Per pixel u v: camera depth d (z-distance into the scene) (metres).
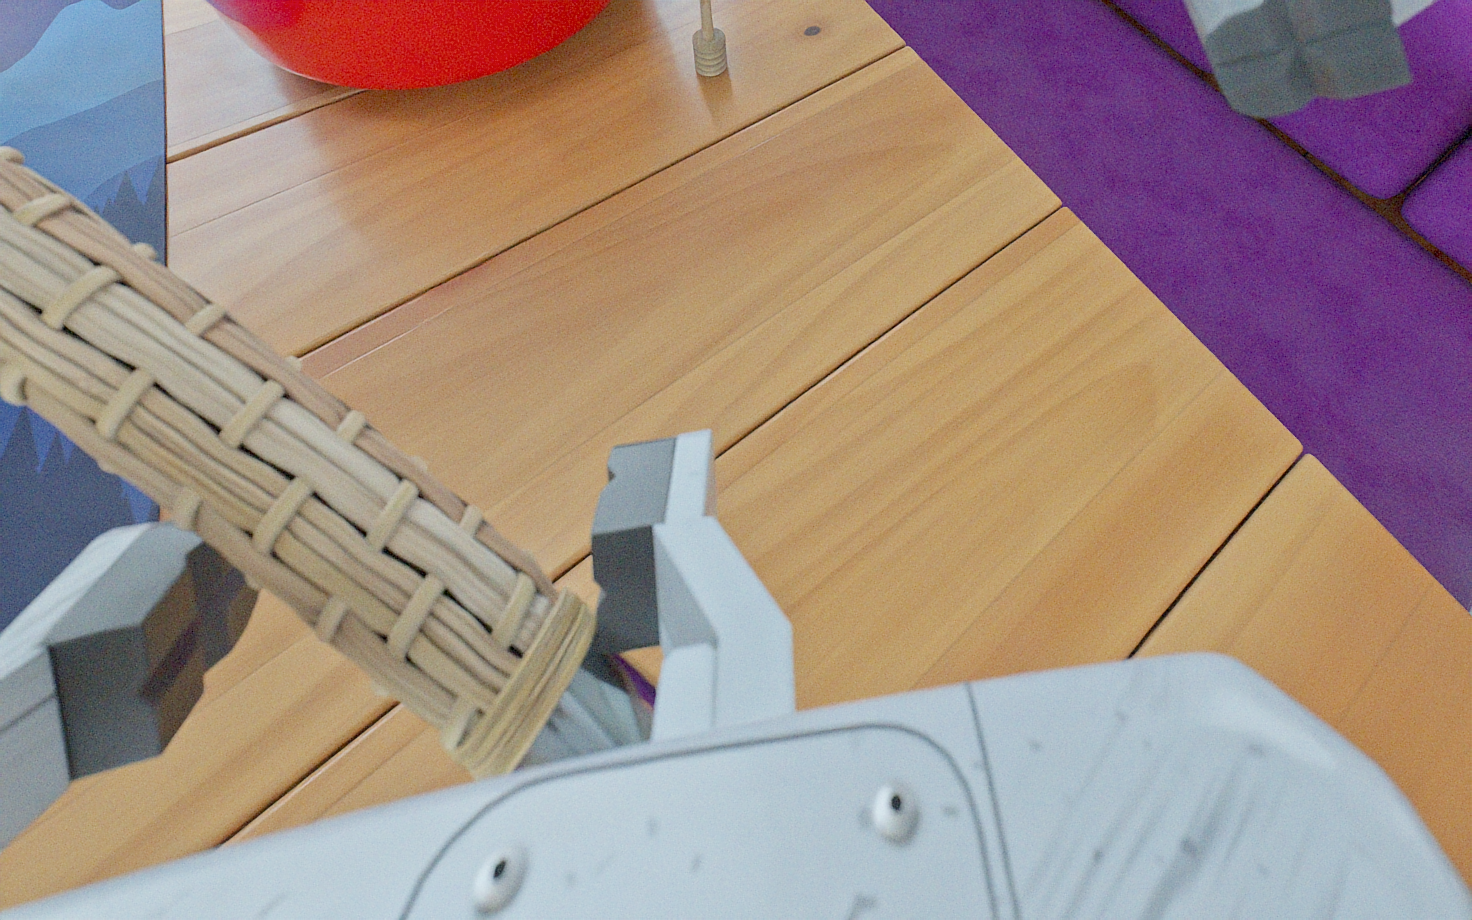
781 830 0.067
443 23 0.409
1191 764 0.071
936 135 0.467
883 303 0.392
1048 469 0.346
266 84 0.462
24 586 0.304
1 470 0.327
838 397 0.359
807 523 0.326
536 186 0.425
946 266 0.408
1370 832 0.067
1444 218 0.741
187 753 0.277
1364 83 0.089
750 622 0.091
